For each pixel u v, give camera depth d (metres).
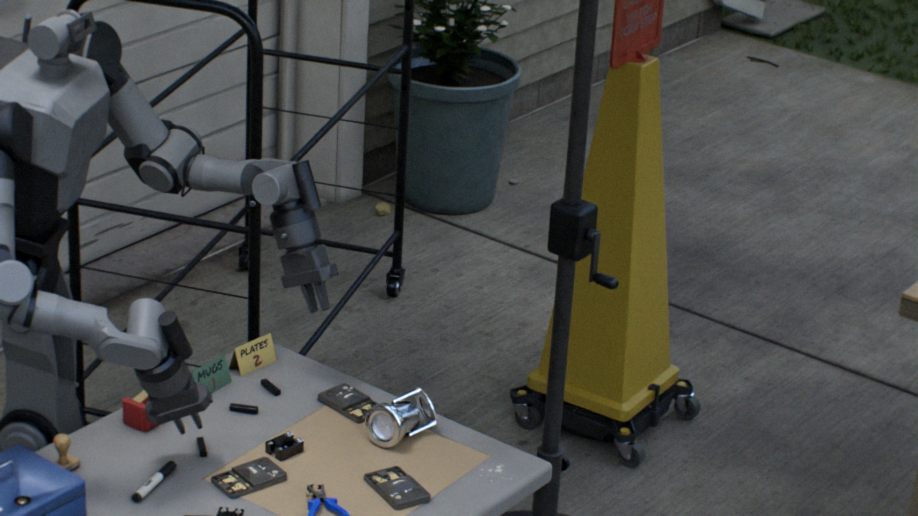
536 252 6.308
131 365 3.432
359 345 5.670
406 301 5.942
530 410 5.261
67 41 3.528
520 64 7.266
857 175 7.059
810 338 5.868
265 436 3.742
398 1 6.531
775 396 5.531
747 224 6.605
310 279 3.808
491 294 6.017
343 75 6.368
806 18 8.632
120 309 5.786
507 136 7.198
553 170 6.931
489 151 6.456
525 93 7.374
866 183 6.996
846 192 6.909
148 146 3.869
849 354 5.787
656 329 5.213
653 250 5.107
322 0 6.319
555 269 6.202
